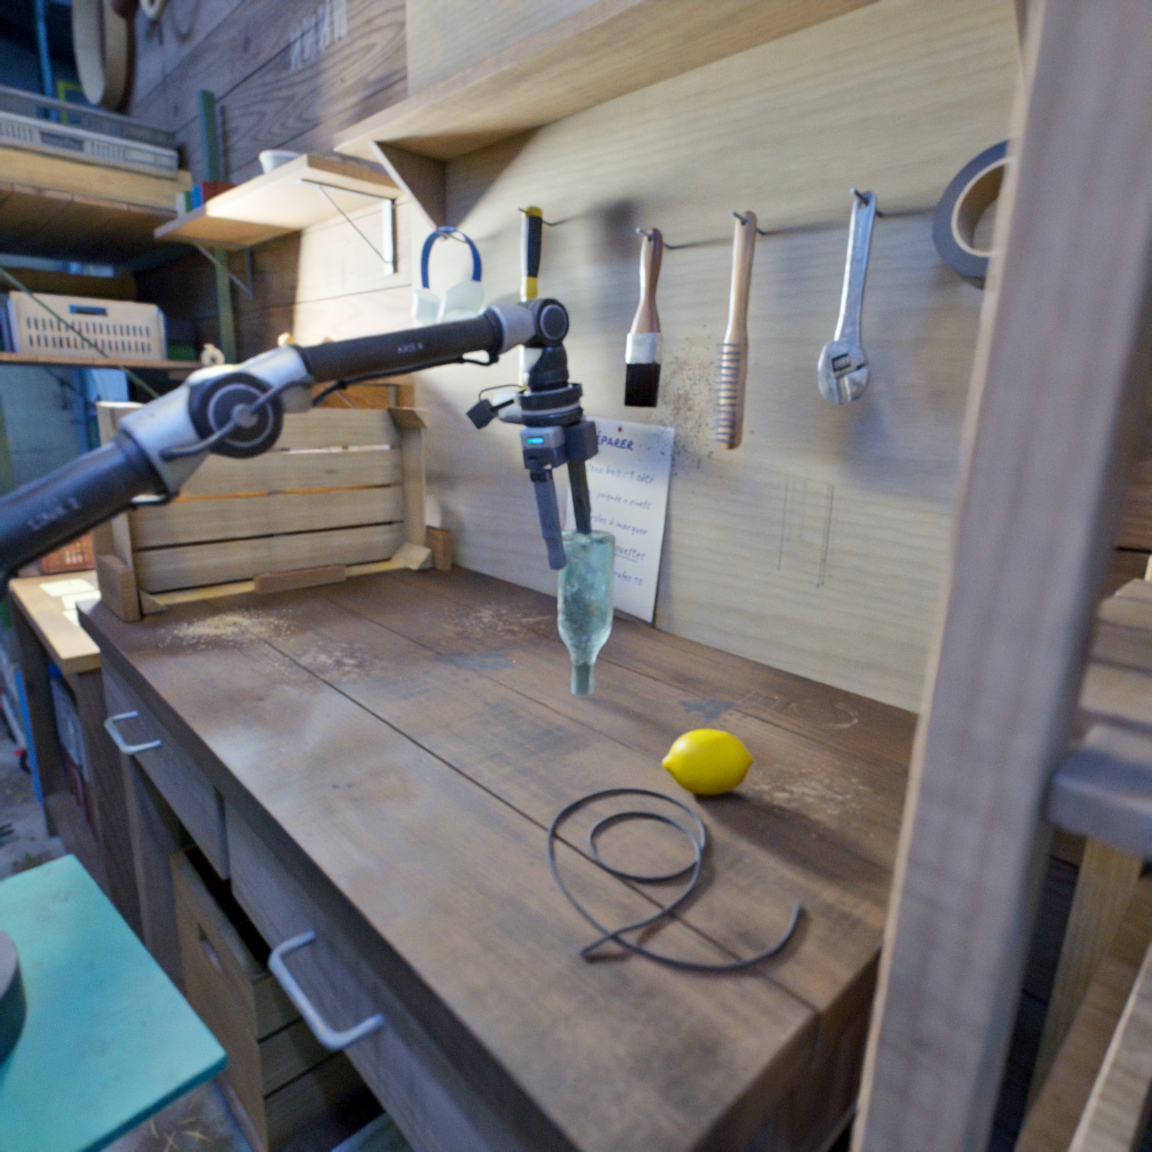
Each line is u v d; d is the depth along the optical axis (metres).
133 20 2.387
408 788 0.616
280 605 1.118
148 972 0.566
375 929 0.456
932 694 0.284
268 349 2.003
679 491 0.997
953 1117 0.303
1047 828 0.287
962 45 0.678
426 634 1.007
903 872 0.303
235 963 0.953
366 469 1.353
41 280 2.415
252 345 2.080
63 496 0.472
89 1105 0.461
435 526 1.459
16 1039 0.502
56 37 9.768
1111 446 0.233
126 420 0.494
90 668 1.180
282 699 0.783
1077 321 0.233
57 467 6.972
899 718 0.783
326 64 1.565
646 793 0.619
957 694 0.277
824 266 0.804
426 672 0.868
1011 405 0.250
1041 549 0.249
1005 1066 0.818
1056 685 0.253
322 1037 0.494
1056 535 0.246
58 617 1.343
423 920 0.463
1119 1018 0.505
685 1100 0.349
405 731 0.718
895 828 0.579
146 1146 1.177
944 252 0.649
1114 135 0.219
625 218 0.996
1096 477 0.235
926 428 0.751
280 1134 0.978
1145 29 0.211
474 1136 0.433
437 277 1.331
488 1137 0.421
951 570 0.272
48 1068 0.485
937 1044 0.303
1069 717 0.274
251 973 0.923
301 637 0.978
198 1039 0.509
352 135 1.174
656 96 0.930
